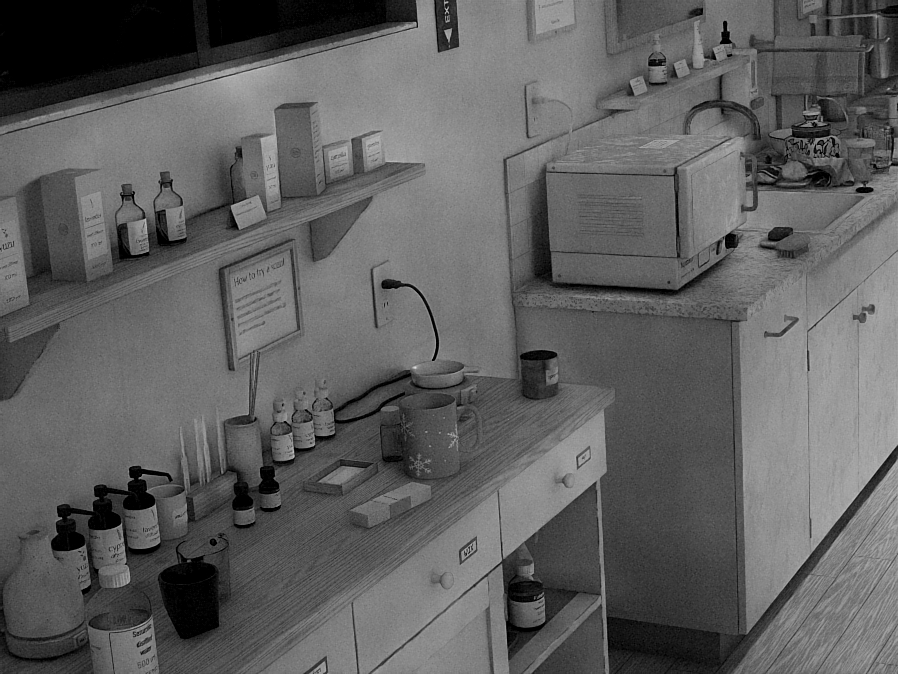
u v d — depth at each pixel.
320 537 2.775
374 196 3.202
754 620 4.048
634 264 3.941
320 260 3.321
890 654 4.070
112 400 2.808
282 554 2.719
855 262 4.598
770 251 4.255
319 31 3.398
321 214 2.997
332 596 2.555
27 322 2.370
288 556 2.710
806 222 4.874
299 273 3.261
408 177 3.248
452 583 2.831
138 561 2.729
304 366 3.297
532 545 3.558
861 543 4.697
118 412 2.823
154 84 2.887
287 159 3.049
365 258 3.465
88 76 2.816
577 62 4.277
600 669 3.561
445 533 2.868
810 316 4.275
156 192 2.872
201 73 2.986
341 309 3.399
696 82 4.668
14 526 2.624
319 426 3.213
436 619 2.862
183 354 2.965
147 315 2.872
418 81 3.602
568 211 3.982
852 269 4.577
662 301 3.879
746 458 3.918
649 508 4.034
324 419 3.208
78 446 2.742
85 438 2.755
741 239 4.395
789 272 4.049
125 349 2.828
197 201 2.971
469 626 2.982
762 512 4.045
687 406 3.923
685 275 3.944
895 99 5.577
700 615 4.046
